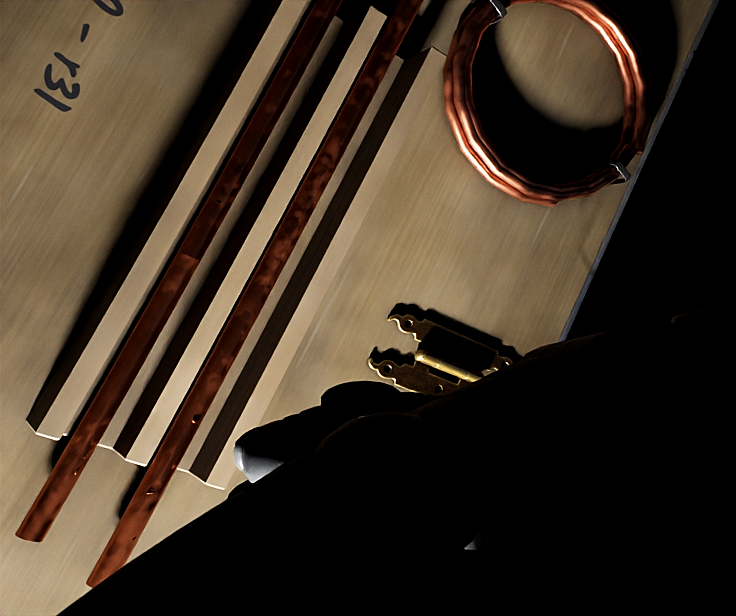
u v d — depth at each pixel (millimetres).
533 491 103
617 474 1601
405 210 366
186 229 312
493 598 87
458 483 93
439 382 375
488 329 390
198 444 317
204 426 318
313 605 78
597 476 1577
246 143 313
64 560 303
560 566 98
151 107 313
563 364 106
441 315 377
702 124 1202
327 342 350
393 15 344
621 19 406
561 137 407
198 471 307
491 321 390
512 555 95
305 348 345
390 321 364
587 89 414
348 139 334
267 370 306
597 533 103
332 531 84
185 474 323
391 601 83
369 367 360
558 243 408
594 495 113
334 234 318
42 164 296
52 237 298
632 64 414
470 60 366
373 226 359
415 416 100
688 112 961
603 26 410
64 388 273
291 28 307
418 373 369
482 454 97
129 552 298
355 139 345
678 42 442
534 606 87
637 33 428
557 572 92
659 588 1661
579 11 403
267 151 327
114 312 279
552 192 390
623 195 428
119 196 308
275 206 305
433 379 373
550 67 402
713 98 916
